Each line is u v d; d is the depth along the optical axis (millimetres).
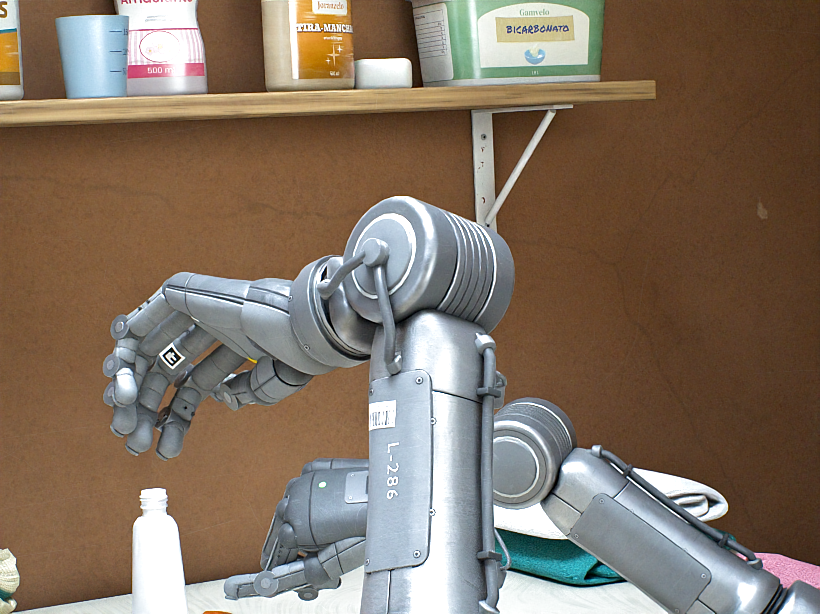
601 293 2180
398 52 2042
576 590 1849
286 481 2008
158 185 1924
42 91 1863
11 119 1661
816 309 2328
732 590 1466
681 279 2231
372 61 1920
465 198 2090
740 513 2290
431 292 1059
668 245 2220
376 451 1060
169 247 1933
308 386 2014
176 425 1258
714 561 1475
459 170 2085
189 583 1963
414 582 1017
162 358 1255
